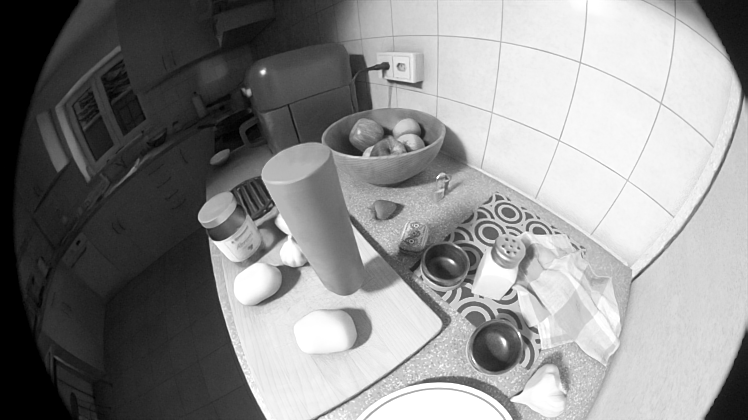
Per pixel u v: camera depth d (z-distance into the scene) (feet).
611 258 0.940
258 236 1.077
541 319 0.773
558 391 0.459
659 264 0.559
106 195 2.669
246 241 0.978
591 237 1.071
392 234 1.251
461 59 1.218
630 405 0.235
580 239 1.084
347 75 1.759
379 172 1.222
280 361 0.709
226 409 2.244
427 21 1.192
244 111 3.420
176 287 4.063
